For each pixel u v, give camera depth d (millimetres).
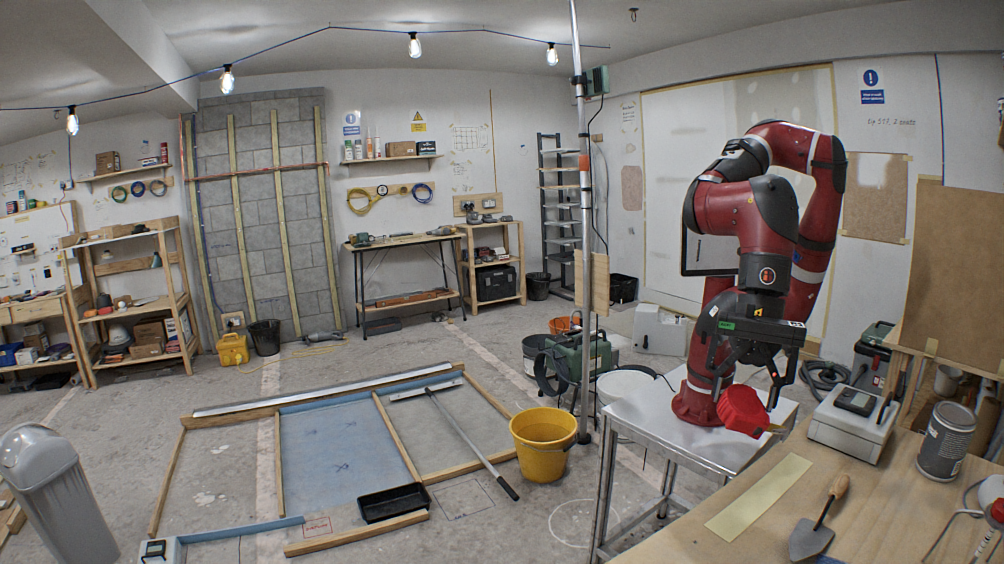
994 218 593
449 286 4635
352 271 4167
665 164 3862
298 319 3835
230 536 1447
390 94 4011
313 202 3746
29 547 1005
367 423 2447
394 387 2832
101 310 2707
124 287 3203
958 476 441
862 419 635
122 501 1522
